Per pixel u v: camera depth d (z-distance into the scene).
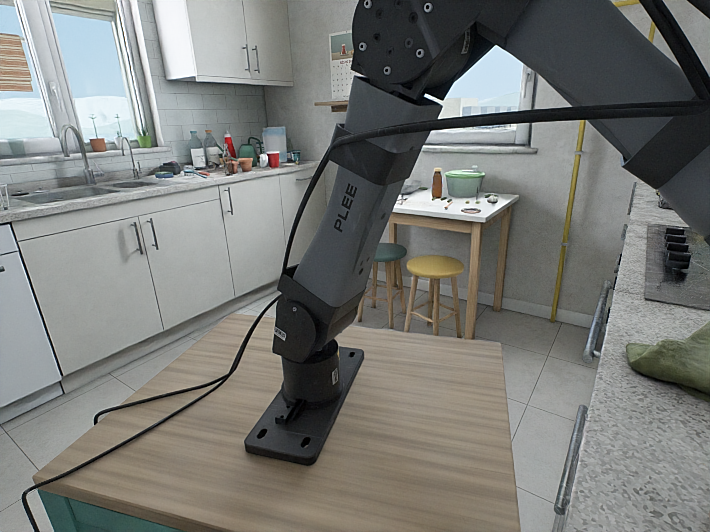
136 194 1.959
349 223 0.325
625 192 2.068
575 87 0.220
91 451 0.398
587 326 2.360
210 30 2.428
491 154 2.391
